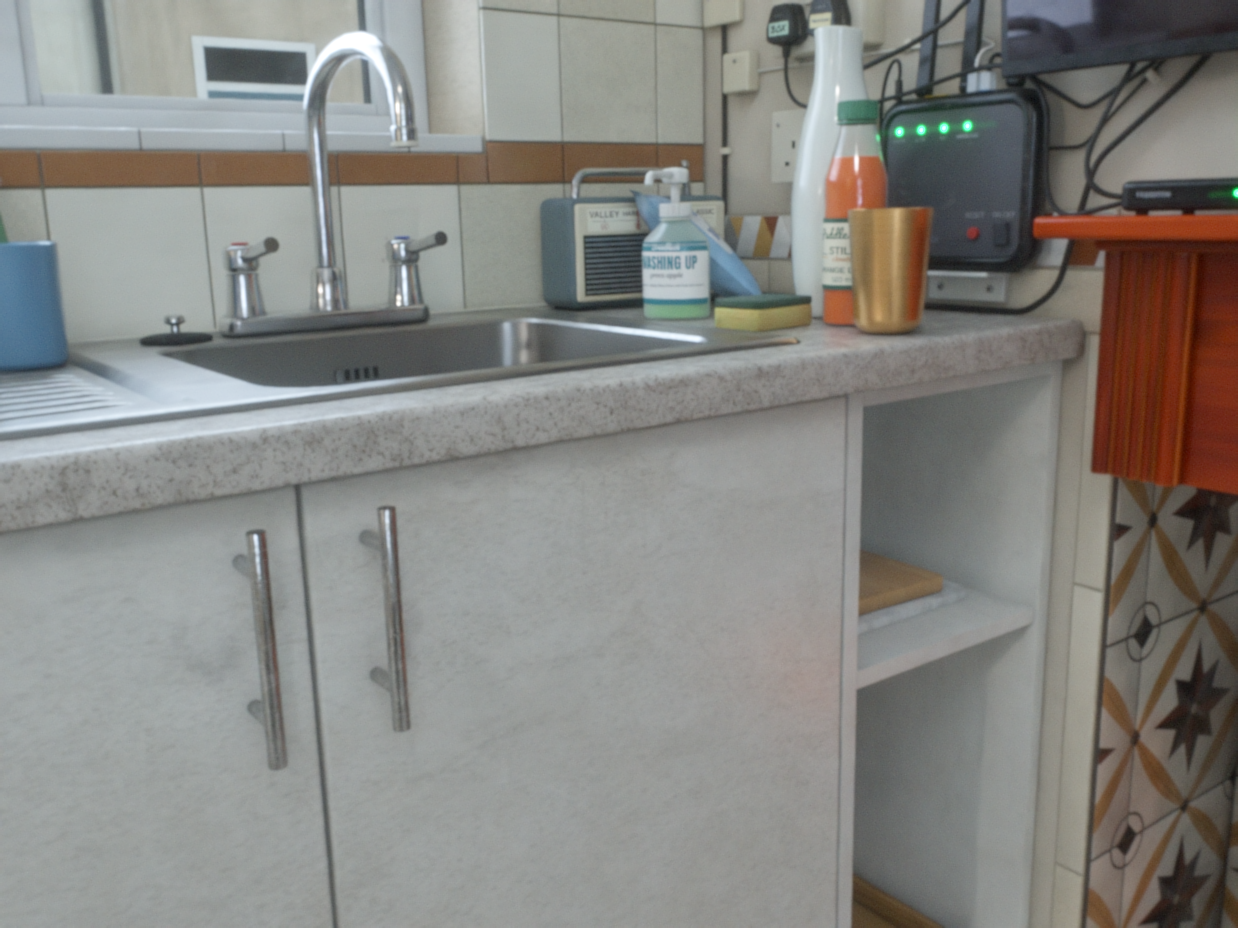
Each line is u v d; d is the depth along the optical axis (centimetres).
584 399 81.3
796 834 106.2
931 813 140.6
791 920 107.7
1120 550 118.7
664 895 97.2
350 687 76.5
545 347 127.3
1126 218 96.8
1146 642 125.1
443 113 146.4
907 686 140.7
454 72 142.7
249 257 113.0
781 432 96.5
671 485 90.3
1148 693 127.2
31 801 65.7
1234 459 103.5
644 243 125.8
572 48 143.8
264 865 75.0
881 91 129.6
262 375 113.8
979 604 125.3
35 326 98.5
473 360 127.5
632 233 139.6
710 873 100.2
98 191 114.5
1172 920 140.0
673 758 95.3
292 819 75.6
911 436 134.4
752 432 94.5
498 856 86.2
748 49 149.8
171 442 65.2
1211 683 135.8
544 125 143.3
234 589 70.8
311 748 75.6
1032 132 113.2
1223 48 94.6
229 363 111.8
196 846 72.0
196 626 69.7
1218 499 129.5
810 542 100.8
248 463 67.7
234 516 70.0
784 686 101.9
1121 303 108.7
